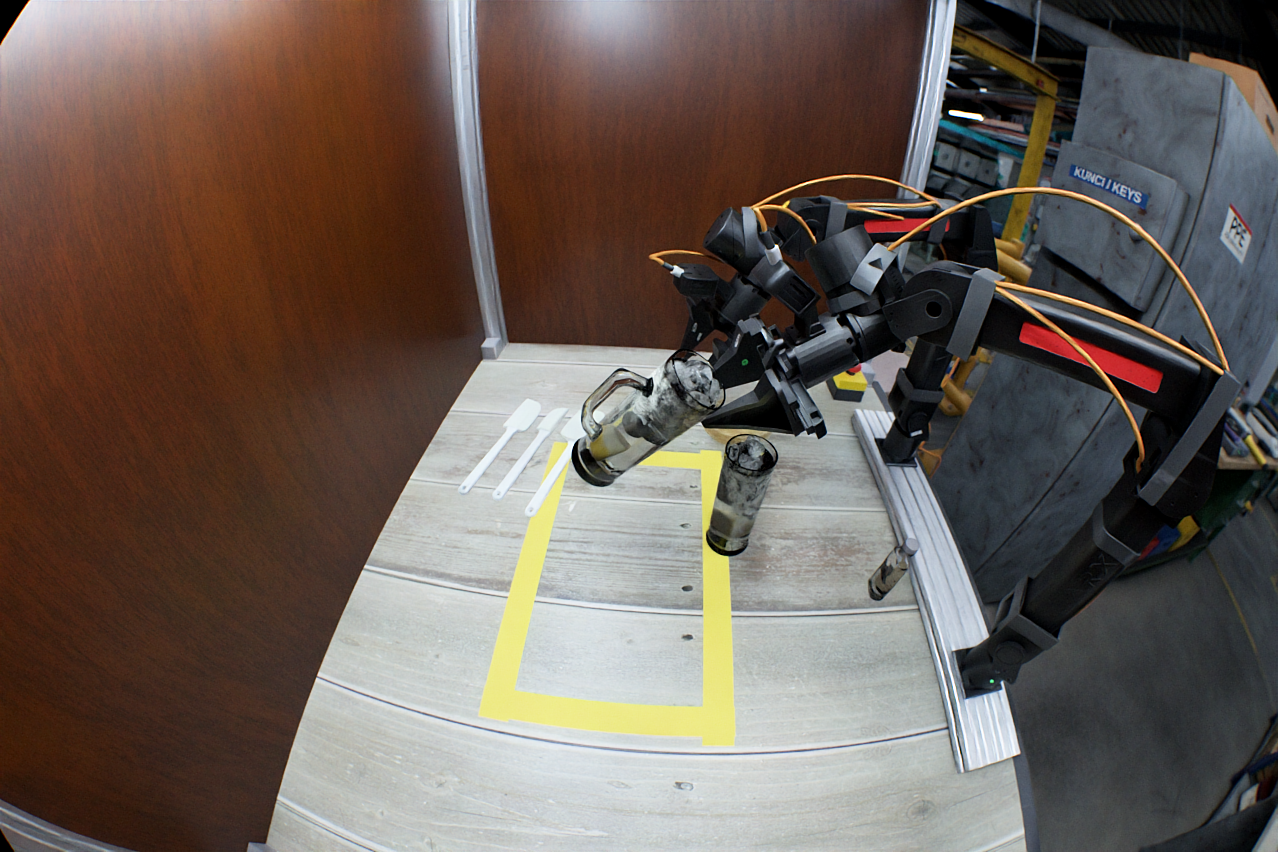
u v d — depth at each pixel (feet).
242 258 0.936
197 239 0.734
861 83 1.862
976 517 3.636
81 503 0.429
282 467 1.251
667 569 1.888
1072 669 3.268
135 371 0.603
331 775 1.041
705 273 1.643
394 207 1.744
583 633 1.642
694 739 1.329
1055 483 2.601
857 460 2.445
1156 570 4.032
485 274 2.808
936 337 0.950
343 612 1.581
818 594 1.787
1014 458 3.137
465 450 2.407
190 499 0.822
